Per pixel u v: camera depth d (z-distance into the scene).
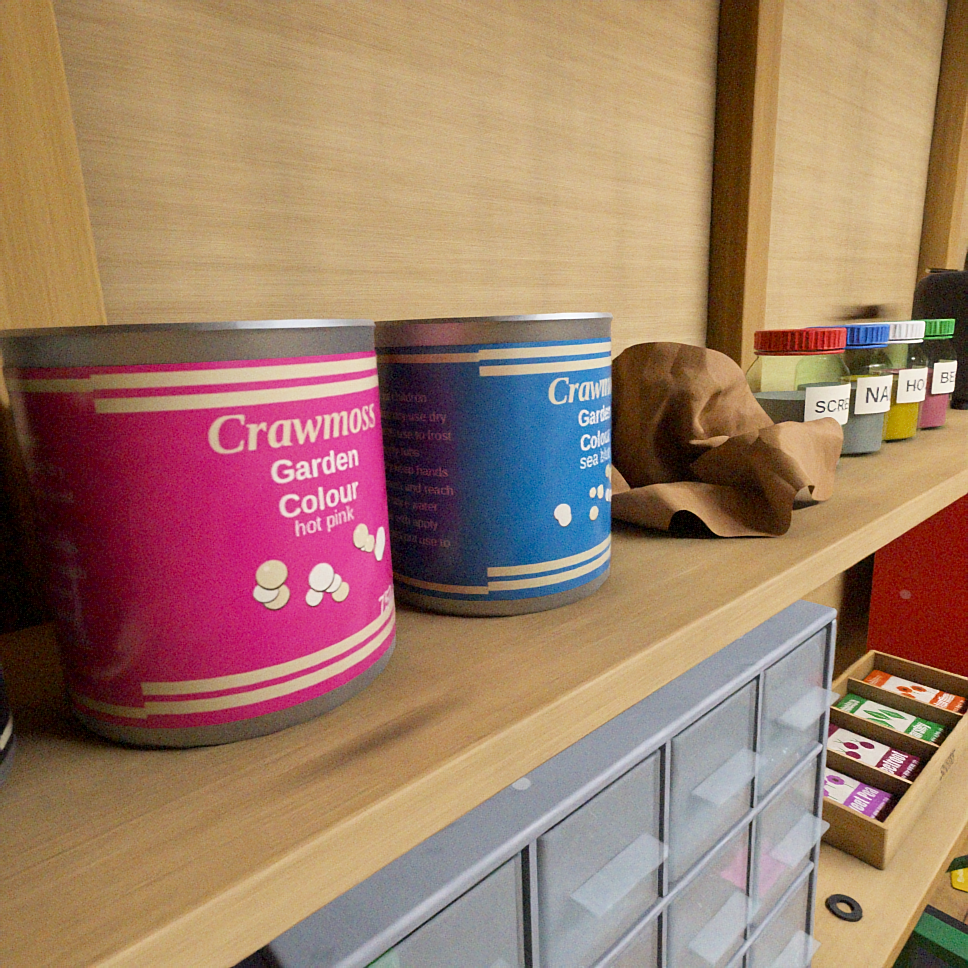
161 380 0.174
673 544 0.362
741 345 0.664
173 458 0.179
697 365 0.415
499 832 0.272
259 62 0.362
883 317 0.996
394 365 0.269
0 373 0.275
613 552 0.353
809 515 0.405
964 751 0.784
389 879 0.251
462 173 0.459
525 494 0.268
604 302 0.576
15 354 0.183
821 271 0.840
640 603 0.288
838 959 0.544
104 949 0.135
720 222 0.657
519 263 0.505
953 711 0.799
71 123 0.279
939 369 0.651
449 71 0.441
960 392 0.785
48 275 0.280
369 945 0.226
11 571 0.320
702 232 0.658
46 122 0.273
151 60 0.329
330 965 0.219
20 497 0.285
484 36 0.455
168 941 0.141
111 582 0.187
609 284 0.577
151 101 0.331
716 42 0.628
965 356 0.773
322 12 0.380
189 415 0.177
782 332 0.491
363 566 0.219
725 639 0.287
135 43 0.323
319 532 0.202
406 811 0.180
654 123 0.586
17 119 0.267
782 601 0.320
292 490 0.193
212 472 0.182
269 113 0.369
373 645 0.227
